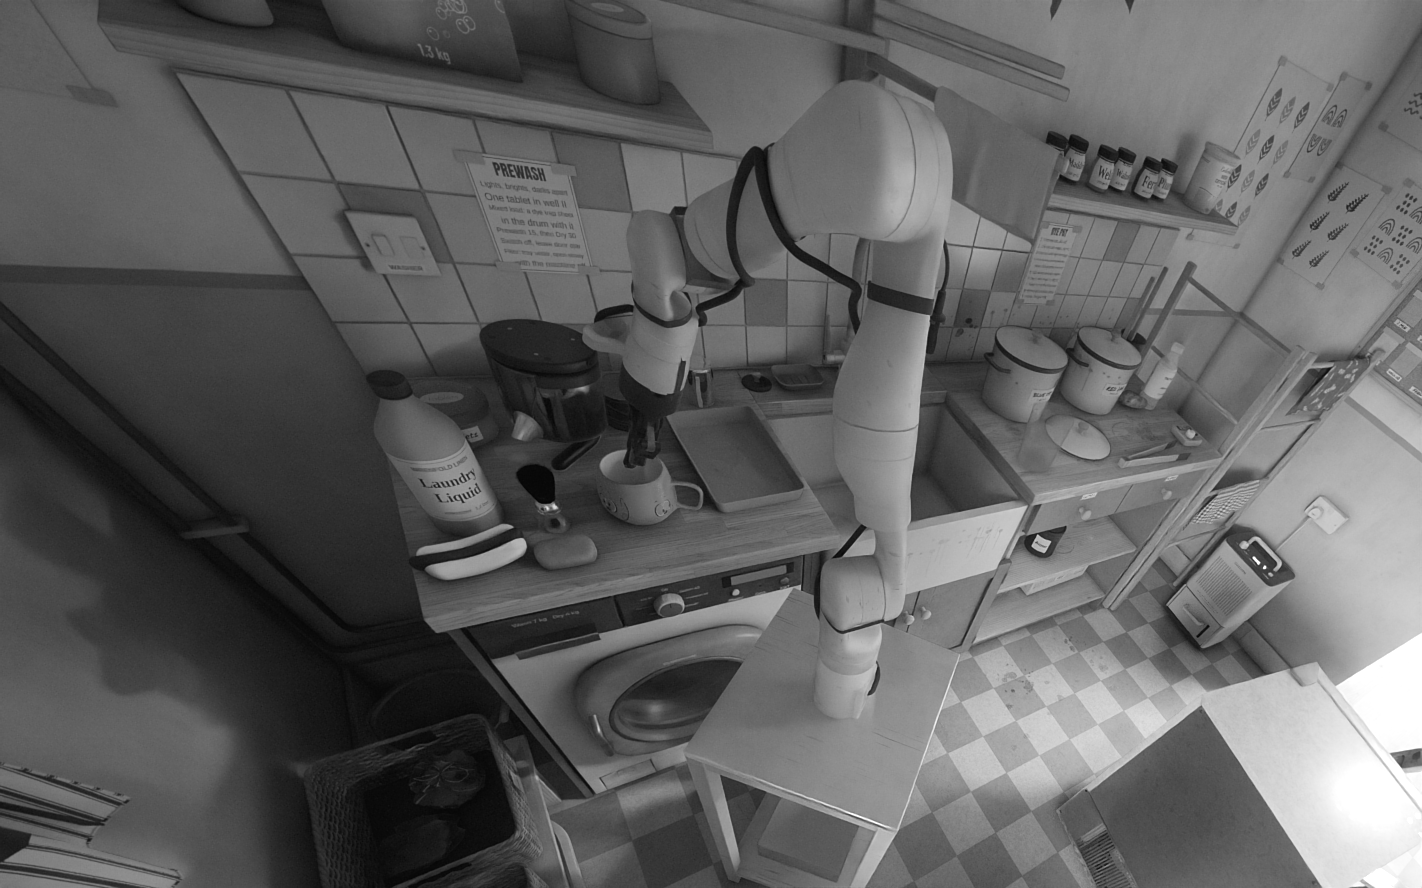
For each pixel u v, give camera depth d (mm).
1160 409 1935
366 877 1059
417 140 829
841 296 1351
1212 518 2374
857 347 528
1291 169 1801
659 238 563
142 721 828
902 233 457
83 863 582
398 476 926
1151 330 1995
